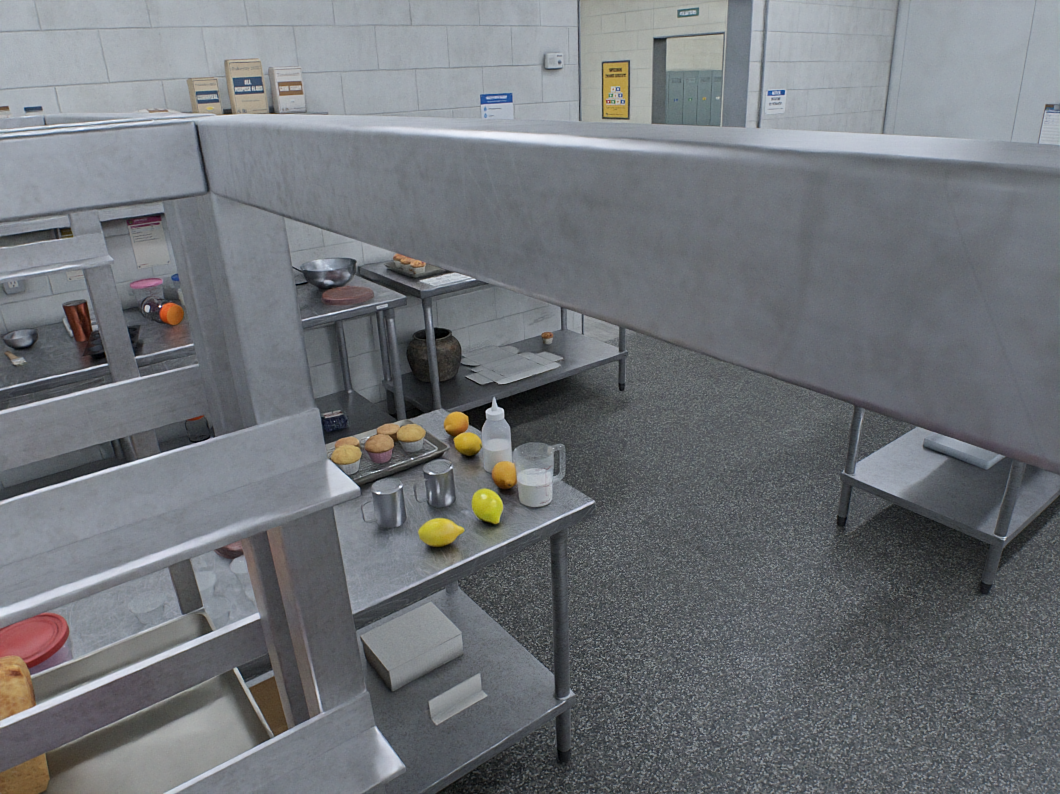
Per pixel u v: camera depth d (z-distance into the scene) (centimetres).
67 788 67.9
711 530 304.4
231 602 138.7
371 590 140.9
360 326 392.6
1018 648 234.2
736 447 370.4
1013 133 562.9
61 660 114.6
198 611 89.1
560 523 163.1
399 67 361.9
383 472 178.8
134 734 73.9
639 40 813.8
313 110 343.0
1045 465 6.0
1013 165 5.7
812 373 7.6
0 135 21.1
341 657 34.3
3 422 30.5
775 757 201.4
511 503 168.2
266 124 18.7
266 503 27.2
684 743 207.2
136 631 131.6
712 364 475.9
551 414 414.5
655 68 811.3
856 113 613.3
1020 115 555.4
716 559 286.1
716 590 268.9
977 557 279.6
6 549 23.9
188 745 72.6
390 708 191.2
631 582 275.2
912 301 6.6
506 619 258.8
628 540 300.1
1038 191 5.5
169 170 23.8
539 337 460.5
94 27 280.5
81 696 36.1
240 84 303.7
